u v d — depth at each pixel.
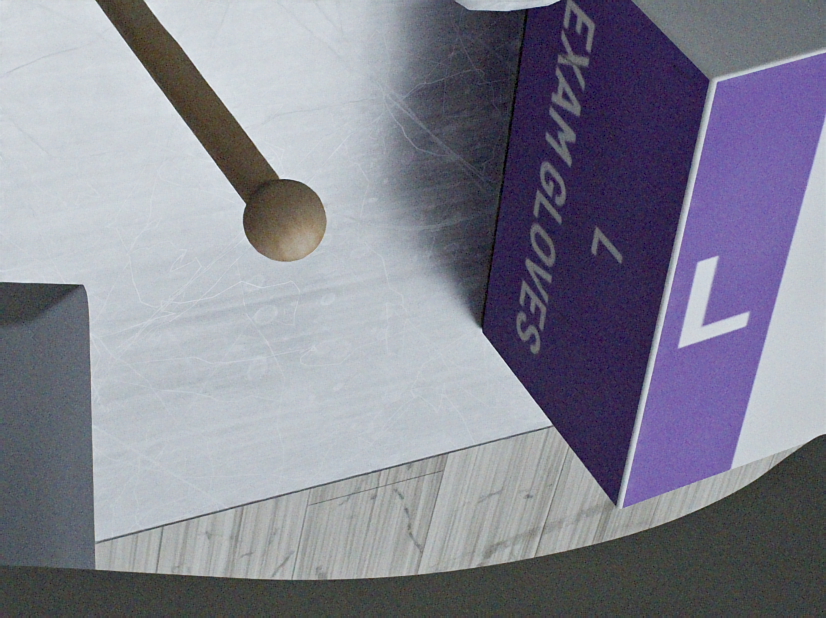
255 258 0.481
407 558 2.234
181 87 0.339
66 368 0.185
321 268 0.494
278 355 0.506
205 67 0.437
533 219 0.495
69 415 0.188
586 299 0.482
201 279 0.477
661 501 2.401
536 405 0.569
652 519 2.417
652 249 0.450
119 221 0.454
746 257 0.456
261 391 0.512
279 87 0.451
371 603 0.114
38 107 0.423
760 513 0.129
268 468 0.532
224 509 0.535
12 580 0.115
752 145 0.432
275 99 0.452
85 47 0.419
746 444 0.505
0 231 0.439
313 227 0.317
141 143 0.442
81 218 0.448
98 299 0.466
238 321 0.492
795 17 0.429
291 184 0.318
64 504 0.186
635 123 0.443
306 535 2.123
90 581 0.115
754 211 0.446
